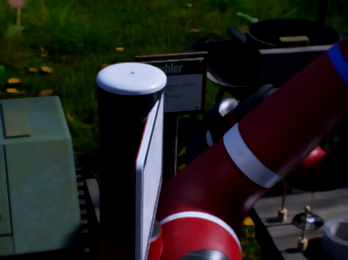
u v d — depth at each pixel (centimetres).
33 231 151.7
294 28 348.5
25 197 153.6
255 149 110.3
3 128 162.8
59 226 153.1
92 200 181.7
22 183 154.5
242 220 114.7
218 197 110.9
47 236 151.9
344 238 174.0
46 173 156.1
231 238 104.8
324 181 133.6
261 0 592.9
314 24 344.0
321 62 107.6
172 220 105.2
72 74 463.9
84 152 376.6
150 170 92.1
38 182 155.2
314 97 106.3
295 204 186.6
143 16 560.5
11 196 153.2
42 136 160.0
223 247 102.0
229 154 112.4
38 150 157.3
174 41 520.4
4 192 153.2
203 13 561.8
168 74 206.5
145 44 519.4
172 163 220.4
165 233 103.4
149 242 96.8
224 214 108.2
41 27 525.4
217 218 106.1
